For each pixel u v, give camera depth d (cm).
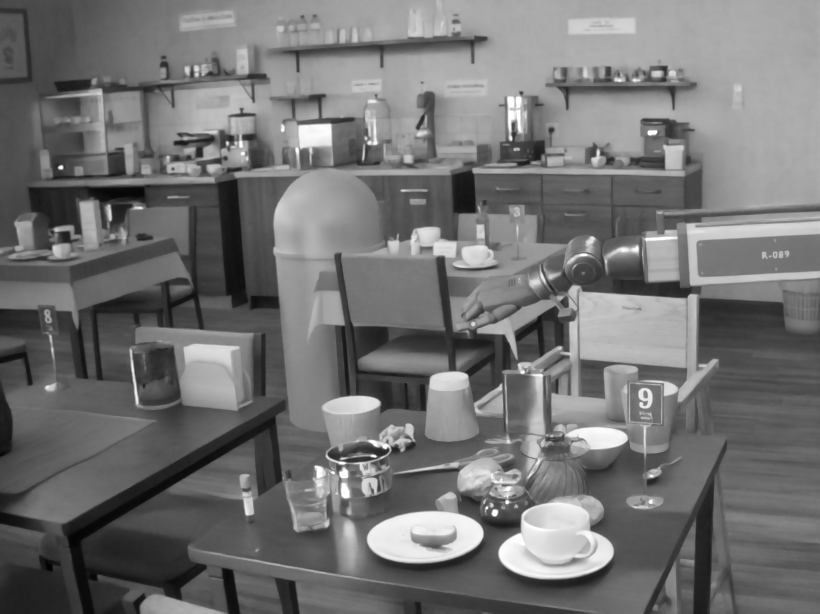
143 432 196.8
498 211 592.7
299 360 417.0
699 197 604.3
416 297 337.9
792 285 562.5
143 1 685.2
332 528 154.3
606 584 136.9
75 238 456.2
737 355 530.7
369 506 158.0
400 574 139.9
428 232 402.4
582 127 622.9
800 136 588.1
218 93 686.3
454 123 644.0
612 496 166.0
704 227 168.3
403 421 203.1
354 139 654.4
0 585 191.8
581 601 132.5
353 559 144.2
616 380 205.8
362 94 657.1
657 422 159.3
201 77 660.7
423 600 136.7
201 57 683.4
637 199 568.2
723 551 263.8
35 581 194.2
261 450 218.1
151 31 689.5
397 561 140.6
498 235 427.1
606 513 159.6
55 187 668.6
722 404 452.9
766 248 165.2
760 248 165.3
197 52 683.3
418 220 600.5
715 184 609.7
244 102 682.3
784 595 284.6
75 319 393.2
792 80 580.8
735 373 499.0
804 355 529.0
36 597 187.7
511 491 156.2
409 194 597.8
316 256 401.8
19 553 306.7
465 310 177.6
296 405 425.2
